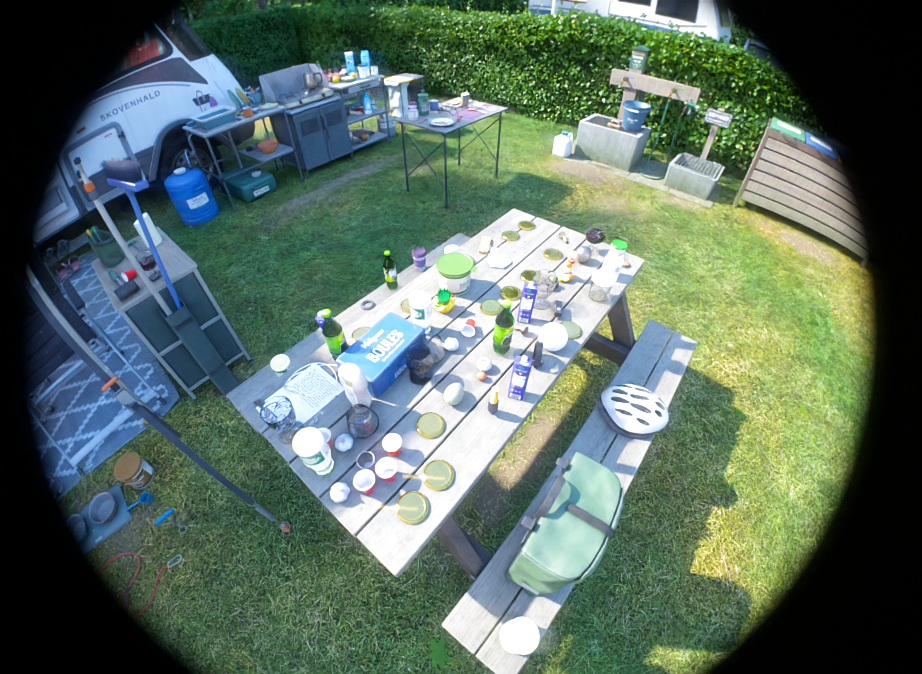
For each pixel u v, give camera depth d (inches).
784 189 121.41
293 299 101.93
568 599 53.97
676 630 49.47
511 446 72.02
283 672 46.93
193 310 70.57
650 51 143.10
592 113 177.83
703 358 85.64
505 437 42.12
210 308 73.37
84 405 78.04
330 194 144.38
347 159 167.33
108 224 48.81
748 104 130.86
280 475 68.43
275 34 257.22
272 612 52.69
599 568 56.83
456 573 57.16
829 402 75.48
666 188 146.08
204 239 125.39
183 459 70.15
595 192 142.00
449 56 208.88
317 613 52.93
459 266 56.57
